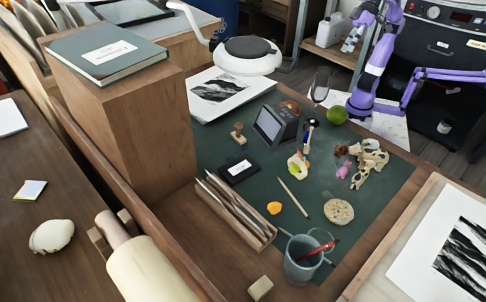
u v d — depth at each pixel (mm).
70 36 696
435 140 2152
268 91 1216
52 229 680
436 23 1739
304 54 3077
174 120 694
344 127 1068
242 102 1127
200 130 1038
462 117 2222
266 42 854
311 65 2913
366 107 1249
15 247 703
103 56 627
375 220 791
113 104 562
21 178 852
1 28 1083
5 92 1481
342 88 2624
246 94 1175
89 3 1459
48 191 821
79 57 623
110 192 1033
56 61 679
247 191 849
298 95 1212
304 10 2487
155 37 1227
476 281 654
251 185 865
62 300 621
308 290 657
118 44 669
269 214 795
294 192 850
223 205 746
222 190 805
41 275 657
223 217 773
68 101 824
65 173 870
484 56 1674
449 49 1770
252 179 881
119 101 568
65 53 635
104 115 569
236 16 2713
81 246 708
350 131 1053
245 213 756
